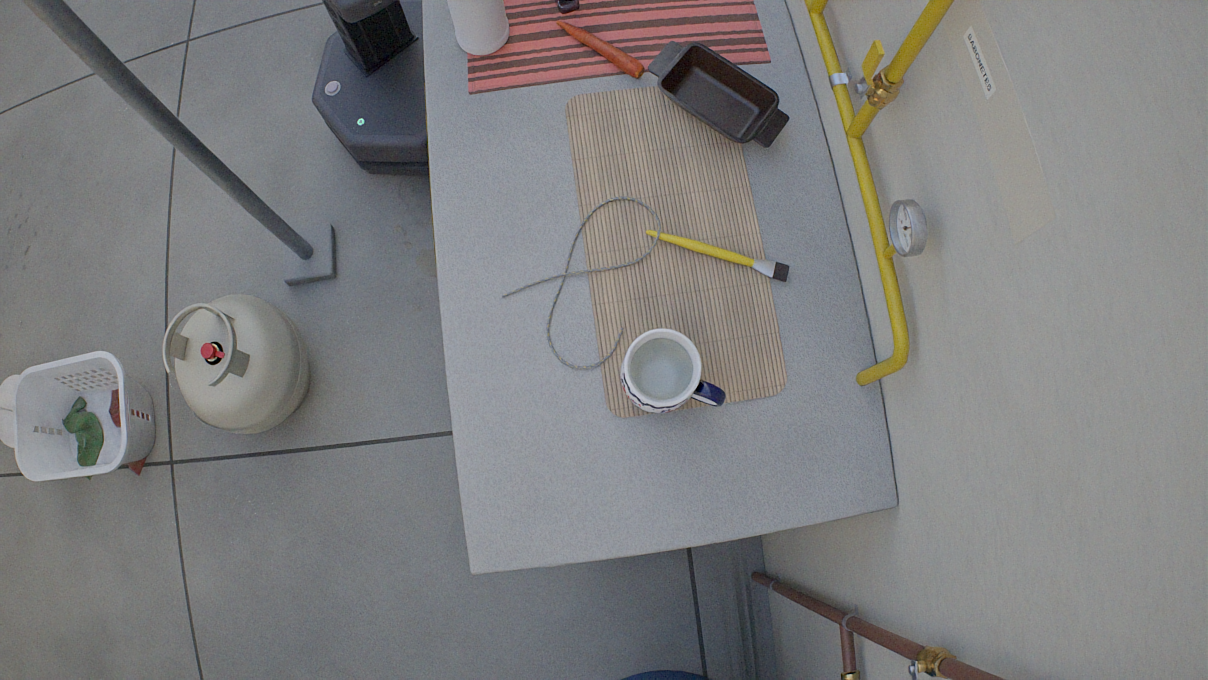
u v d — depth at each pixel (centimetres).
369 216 219.2
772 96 108.9
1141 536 47.3
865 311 107.3
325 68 201.5
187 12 236.4
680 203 110.0
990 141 65.9
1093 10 44.7
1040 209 59.3
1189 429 41.4
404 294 214.5
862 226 104.9
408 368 210.4
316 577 198.6
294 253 211.8
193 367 172.7
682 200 110.1
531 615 197.2
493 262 108.6
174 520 201.0
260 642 194.3
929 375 88.8
